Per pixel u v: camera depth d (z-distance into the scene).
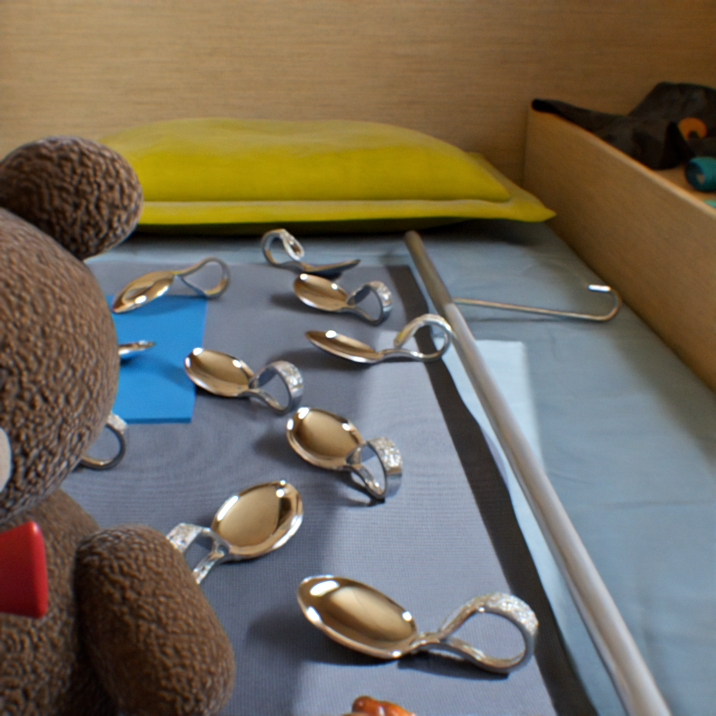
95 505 0.638
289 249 1.075
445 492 0.660
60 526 0.359
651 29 1.466
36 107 1.437
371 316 0.957
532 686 0.491
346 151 1.195
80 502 0.641
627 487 0.677
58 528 0.357
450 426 0.749
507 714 0.473
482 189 1.191
